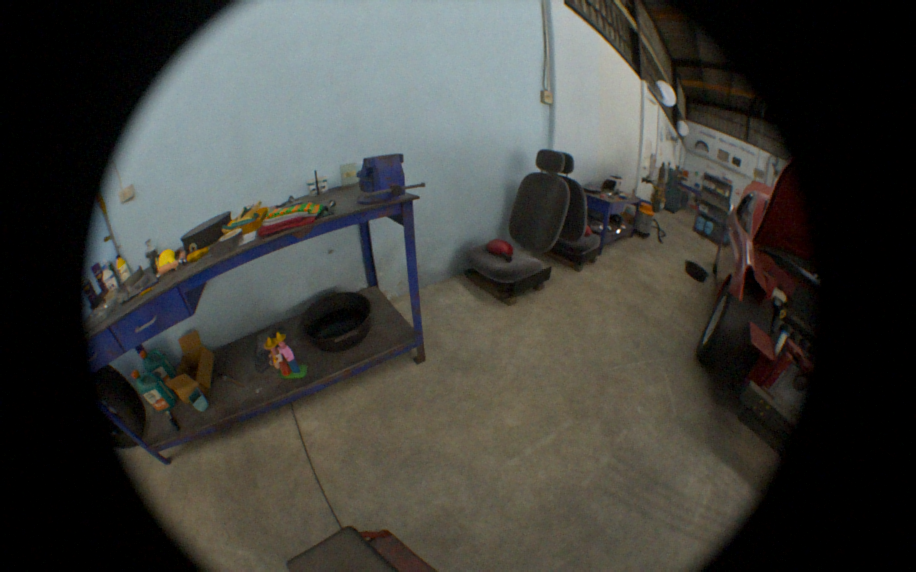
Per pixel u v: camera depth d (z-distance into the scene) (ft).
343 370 3.668
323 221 2.474
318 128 3.412
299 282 4.608
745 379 2.288
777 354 1.730
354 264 5.214
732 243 3.867
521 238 6.588
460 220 6.320
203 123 1.948
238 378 3.257
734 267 3.092
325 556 1.100
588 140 7.851
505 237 7.578
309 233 2.504
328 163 3.884
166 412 2.116
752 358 2.224
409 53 3.396
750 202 3.852
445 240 6.348
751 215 3.207
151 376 1.972
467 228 6.573
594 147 8.280
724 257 4.681
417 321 4.080
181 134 1.739
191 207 2.510
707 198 12.341
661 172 14.926
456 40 3.623
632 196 9.209
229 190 2.919
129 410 1.518
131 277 1.525
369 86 3.462
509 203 7.019
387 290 6.026
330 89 3.098
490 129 5.441
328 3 1.854
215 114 2.020
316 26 2.100
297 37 2.063
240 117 2.381
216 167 2.545
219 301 3.570
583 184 8.886
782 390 1.296
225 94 1.935
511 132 5.819
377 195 2.615
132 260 1.842
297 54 2.300
